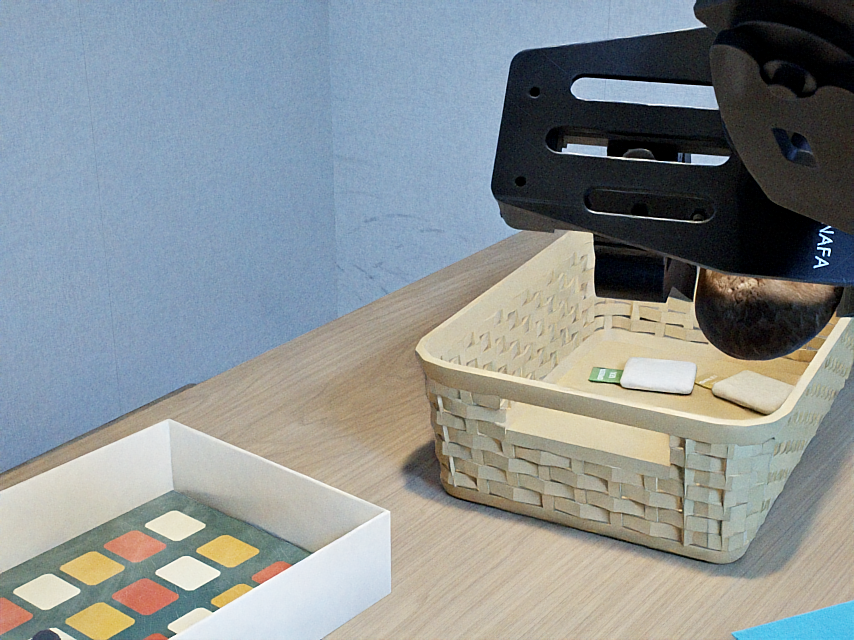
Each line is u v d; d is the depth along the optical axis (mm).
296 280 1935
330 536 769
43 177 1529
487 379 785
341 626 724
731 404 973
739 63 236
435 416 826
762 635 716
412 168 1863
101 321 1647
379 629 721
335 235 1986
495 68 1735
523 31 1694
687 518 768
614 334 1083
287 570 679
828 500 851
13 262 1521
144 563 769
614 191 357
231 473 812
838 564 783
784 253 330
